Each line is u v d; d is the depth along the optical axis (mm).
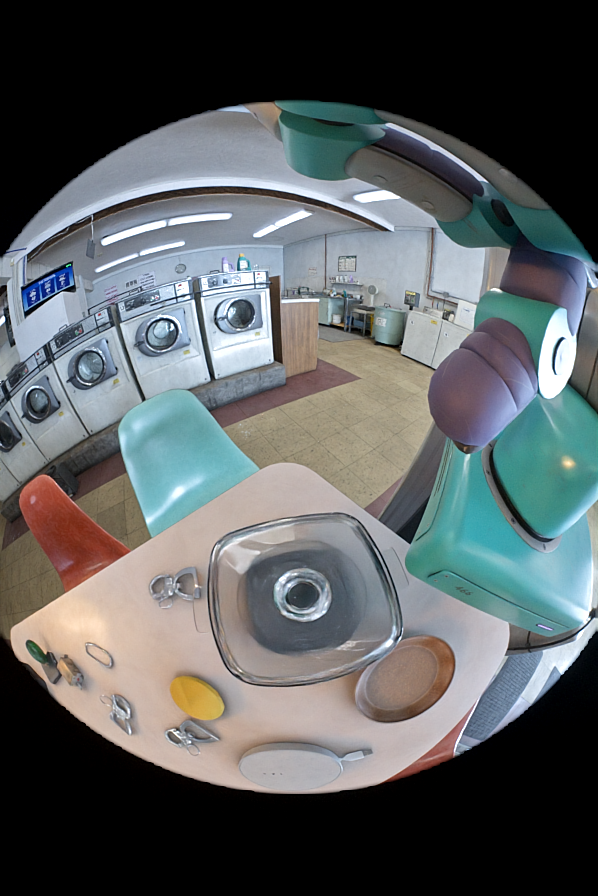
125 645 124
